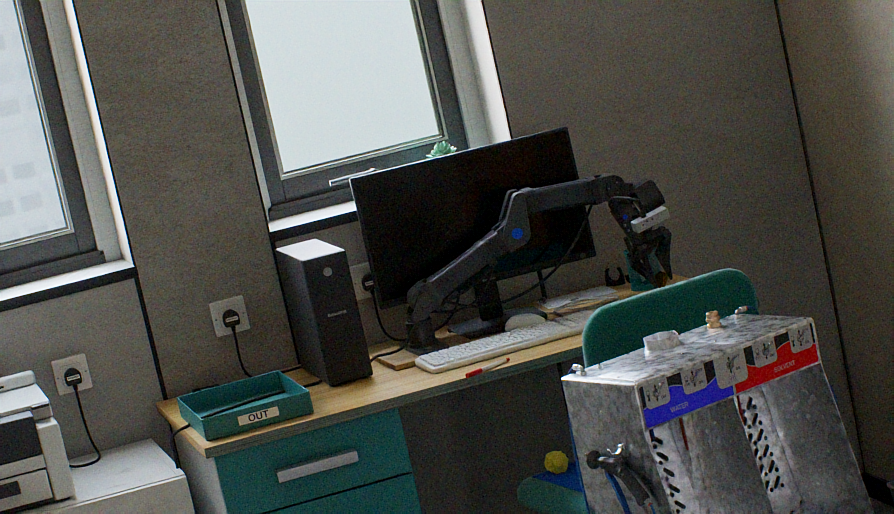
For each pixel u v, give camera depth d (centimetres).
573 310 571.4
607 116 596.0
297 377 563.6
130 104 564.0
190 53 566.7
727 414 454.9
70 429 567.2
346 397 528.8
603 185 556.7
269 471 515.0
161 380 572.3
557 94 592.0
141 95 564.5
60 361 561.6
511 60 588.0
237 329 572.3
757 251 610.2
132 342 569.3
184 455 559.0
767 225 610.3
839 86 581.7
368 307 584.1
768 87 606.9
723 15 601.8
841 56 576.2
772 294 612.4
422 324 553.6
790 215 611.7
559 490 521.4
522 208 552.9
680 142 601.8
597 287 594.1
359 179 563.6
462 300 590.3
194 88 567.7
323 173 600.2
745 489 456.4
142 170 566.2
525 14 587.9
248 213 574.0
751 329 462.7
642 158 599.5
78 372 560.9
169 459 542.8
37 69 578.7
